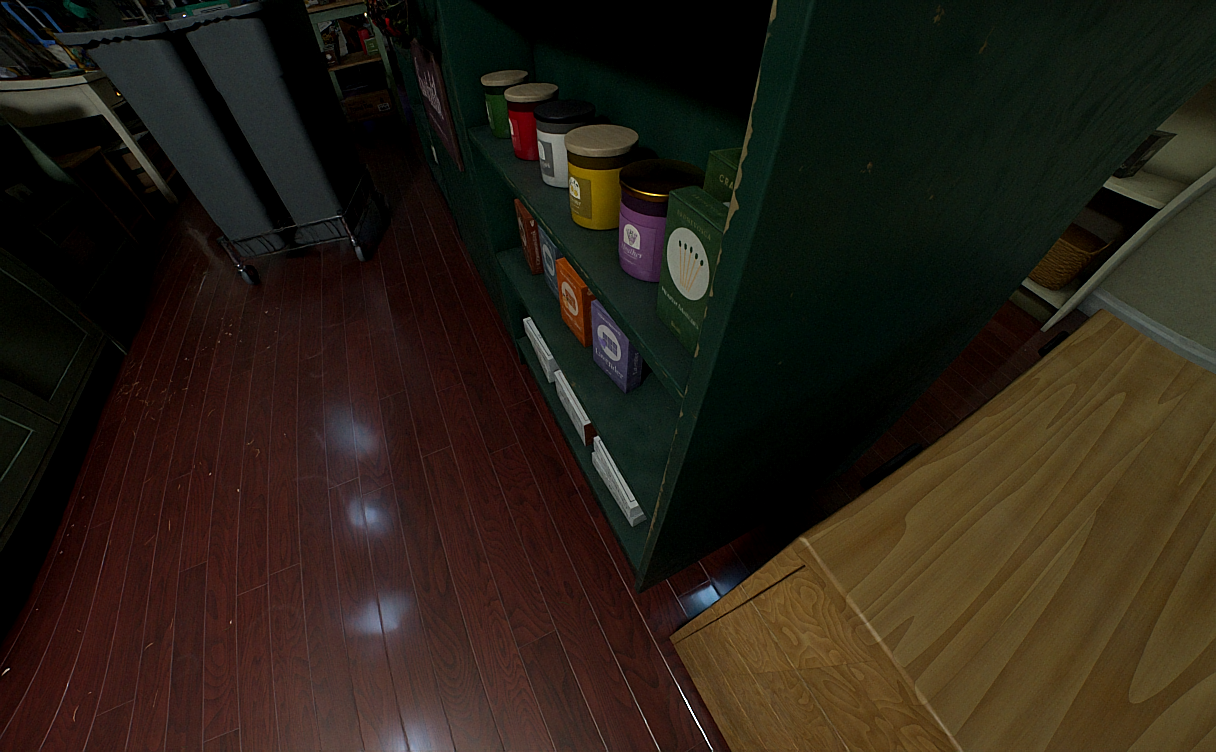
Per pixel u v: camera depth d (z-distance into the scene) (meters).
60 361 0.973
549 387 0.967
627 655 0.704
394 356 1.193
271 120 1.072
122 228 1.701
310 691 0.655
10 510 0.743
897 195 0.189
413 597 0.769
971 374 1.108
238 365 1.190
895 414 0.683
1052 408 0.265
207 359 1.213
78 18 1.612
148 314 1.395
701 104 0.337
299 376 1.152
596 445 0.769
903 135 0.157
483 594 0.775
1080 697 0.155
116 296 1.499
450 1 0.514
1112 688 0.156
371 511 0.885
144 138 1.922
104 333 1.163
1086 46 0.167
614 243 0.407
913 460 0.244
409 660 0.697
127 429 1.033
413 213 1.769
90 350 1.086
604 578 0.792
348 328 1.281
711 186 0.265
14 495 0.759
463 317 1.297
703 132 0.350
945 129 0.167
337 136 1.364
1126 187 0.913
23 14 1.869
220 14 0.824
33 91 1.485
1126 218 1.085
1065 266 1.135
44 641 0.672
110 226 1.569
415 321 1.292
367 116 2.481
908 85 0.137
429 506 0.893
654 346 0.313
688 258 0.261
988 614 0.183
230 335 1.284
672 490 0.367
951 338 0.482
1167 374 0.285
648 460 0.540
